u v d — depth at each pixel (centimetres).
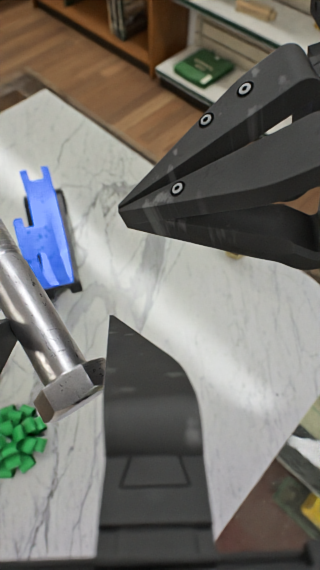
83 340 42.8
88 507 34.8
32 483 35.6
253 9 161.7
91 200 53.0
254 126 11.7
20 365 41.2
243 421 38.8
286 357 42.2
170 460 6.9
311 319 44.6
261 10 160.0
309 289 46.6
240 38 198.2
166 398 7.3
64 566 5.8
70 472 36.2
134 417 7.0
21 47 236.5
